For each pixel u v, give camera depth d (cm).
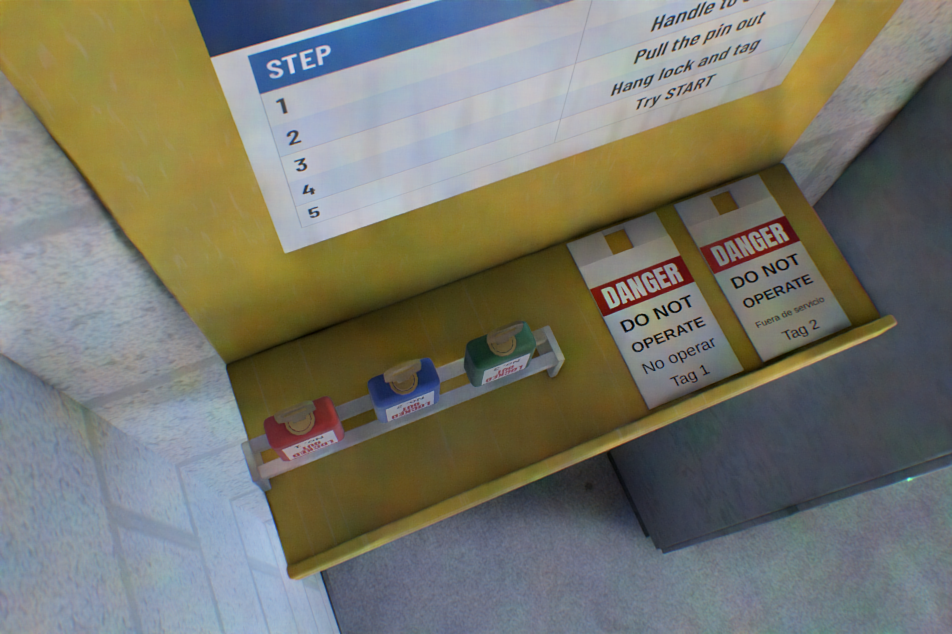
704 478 122.1
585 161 45.6
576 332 52.8
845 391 80.3
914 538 170.7
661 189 54.2
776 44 42.1
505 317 52.9
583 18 33.3
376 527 47.5
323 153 34.5
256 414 49.7
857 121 60.6
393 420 46.5
